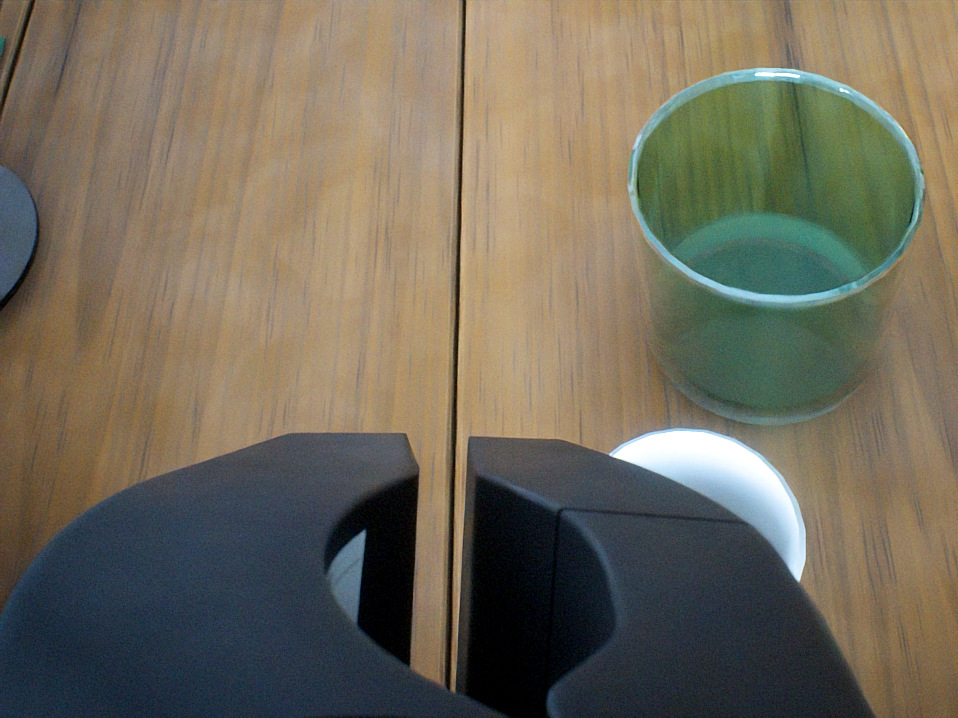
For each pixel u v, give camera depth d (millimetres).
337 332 434
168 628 116
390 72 501
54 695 106
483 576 161
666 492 155
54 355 432
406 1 522
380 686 110
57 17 523
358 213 462
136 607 118
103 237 459
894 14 510
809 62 497
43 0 529
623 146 476
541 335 431
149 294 445
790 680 114
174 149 482
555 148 476
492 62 502
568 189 465
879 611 374
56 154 482
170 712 105
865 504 393
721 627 121
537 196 464
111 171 477
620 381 420
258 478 153
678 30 509
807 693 113
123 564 126
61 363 430
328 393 421
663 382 419
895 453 402
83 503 401
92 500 402
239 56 508
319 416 416
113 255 455
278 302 441
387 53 506
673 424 410
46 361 431
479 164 473
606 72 497
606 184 466
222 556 128
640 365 423
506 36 510
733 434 408
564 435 409
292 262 451
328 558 136
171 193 470
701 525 143
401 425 413
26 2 529
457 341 439
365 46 509
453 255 451
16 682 107
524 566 152
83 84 502
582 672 114
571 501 149
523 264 447
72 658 111
